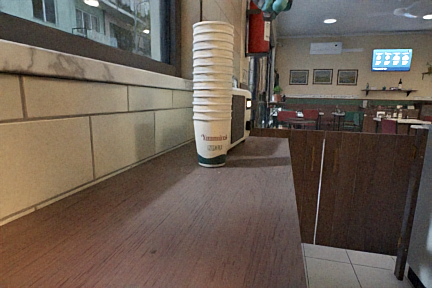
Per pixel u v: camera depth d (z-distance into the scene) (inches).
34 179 11.54
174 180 15.84
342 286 56.59
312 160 58.22
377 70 271.42
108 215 10.92
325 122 281.49
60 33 15.88
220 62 17.31
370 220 58.71
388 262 65.29
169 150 25.76
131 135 19.03
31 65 10.71
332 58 283.96
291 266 7.76
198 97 18.04
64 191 13.25
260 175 17.22
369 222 58.84
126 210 11.45
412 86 268.23
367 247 59.92
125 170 18.53
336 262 65.17
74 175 13.85
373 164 56.52
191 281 7.04
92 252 8.26
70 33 17.58
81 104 14.04
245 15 67.03
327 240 62.15
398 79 270.55
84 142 14.43
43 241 8.81
